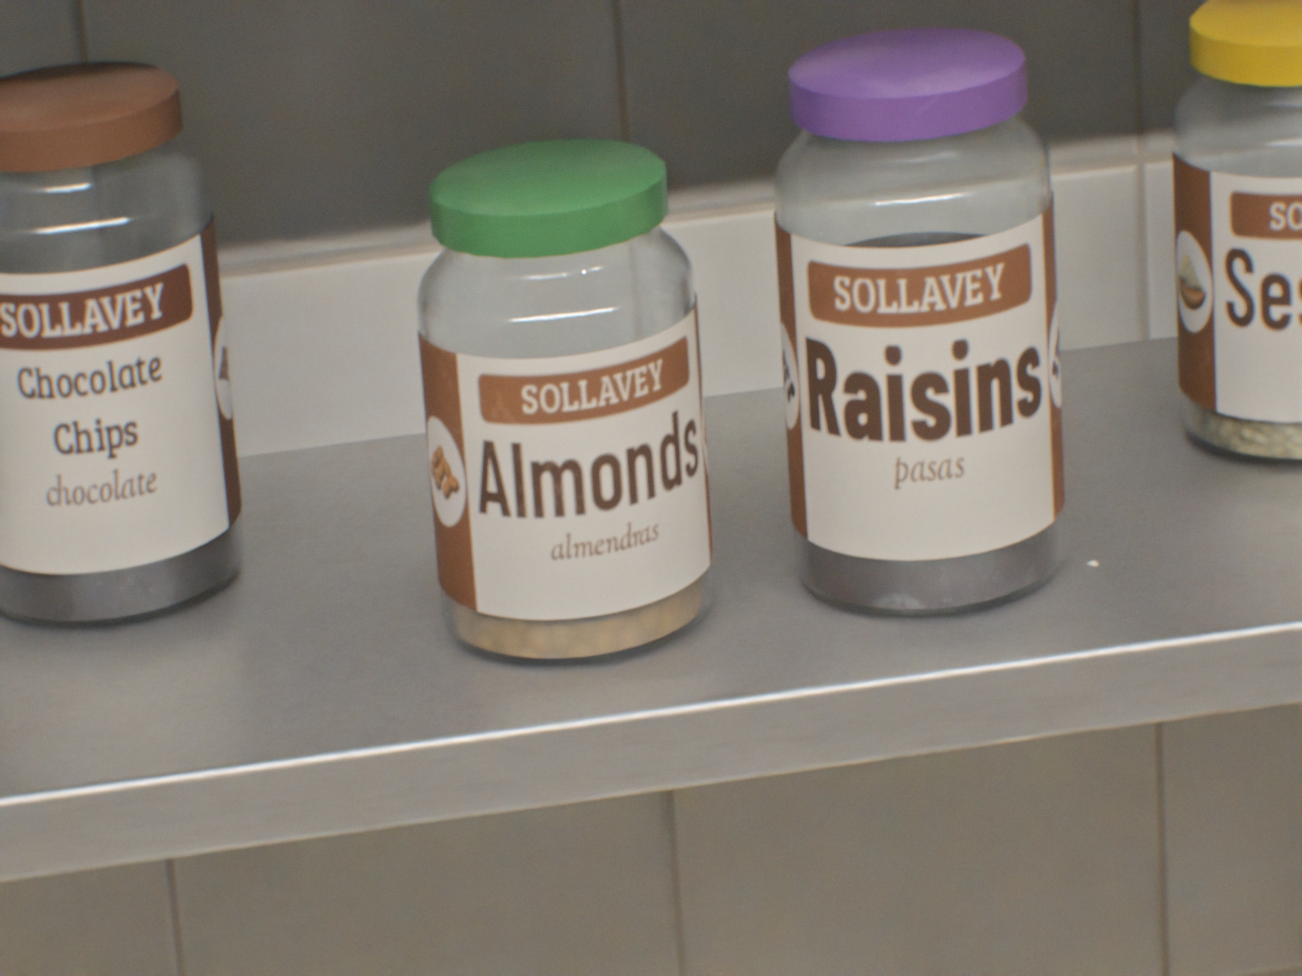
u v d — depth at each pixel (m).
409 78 1.457
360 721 1.243
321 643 1.305
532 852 1.545
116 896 1.528
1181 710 1.254
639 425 1.250
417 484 1.437
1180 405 1.444
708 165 1.480
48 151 1.292
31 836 1.217
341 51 1.451
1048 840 1.572
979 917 1.577
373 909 1.543
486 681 1.263
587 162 1.272
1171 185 1.505
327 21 1.448
